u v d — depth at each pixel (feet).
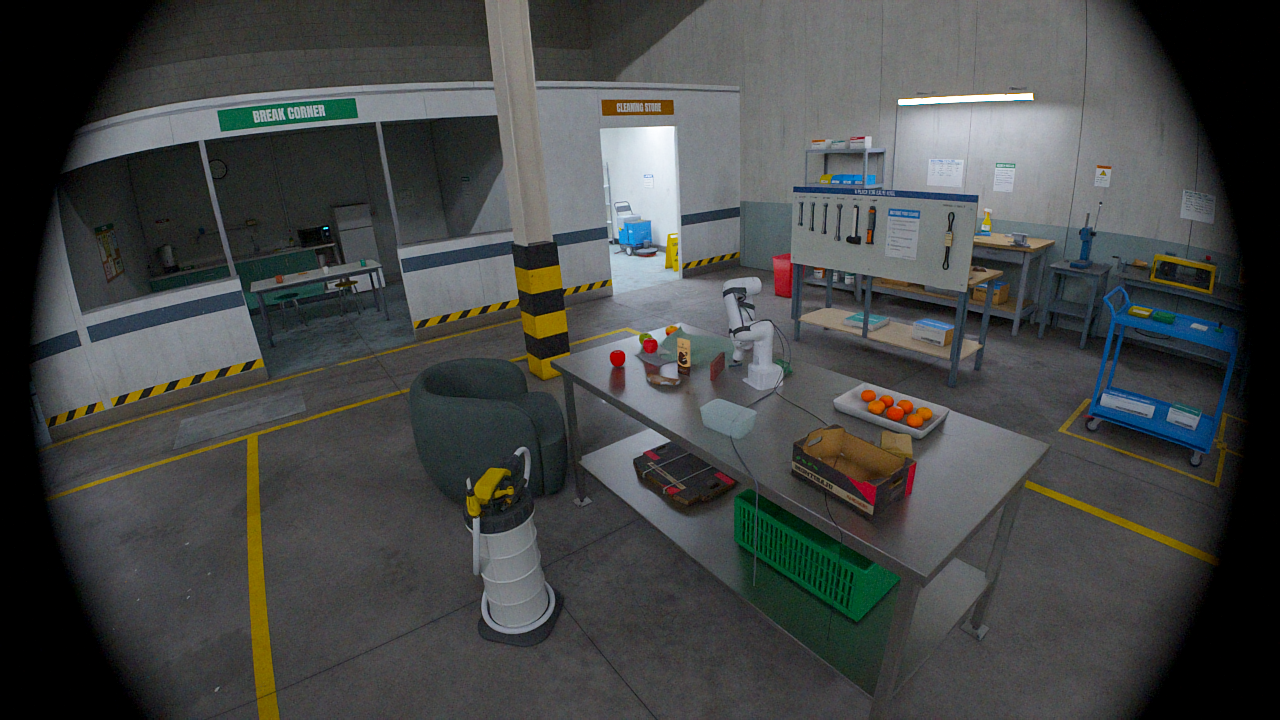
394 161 29.848
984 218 18.484
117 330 14.181
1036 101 15.931
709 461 6.019
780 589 6.548
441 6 28.837
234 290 16.017
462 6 29.499
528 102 13.700
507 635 7.146
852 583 5.848
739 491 8.514
